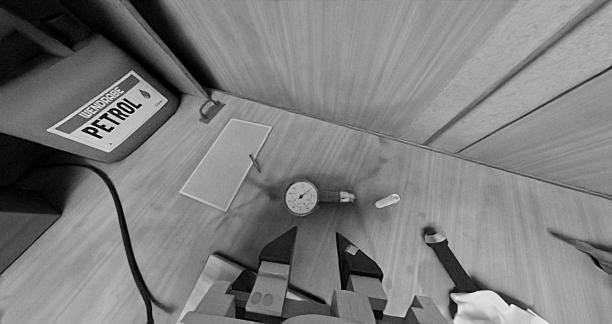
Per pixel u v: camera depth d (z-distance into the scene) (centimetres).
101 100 28.5
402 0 16.0
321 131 32.1
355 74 25.1
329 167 28.0
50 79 24.2
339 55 23.6
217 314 8.6
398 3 16.3
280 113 36.0
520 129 21.5
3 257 25.5
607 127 17.5
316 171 27.9
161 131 38.0
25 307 23.1
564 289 17.4
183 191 28.8
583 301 16.8
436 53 18.4
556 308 16.8
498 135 23.5
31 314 22.6
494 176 23.9
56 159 37.8
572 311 16.6
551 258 18.8
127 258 24.1
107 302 22.1
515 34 15.0
